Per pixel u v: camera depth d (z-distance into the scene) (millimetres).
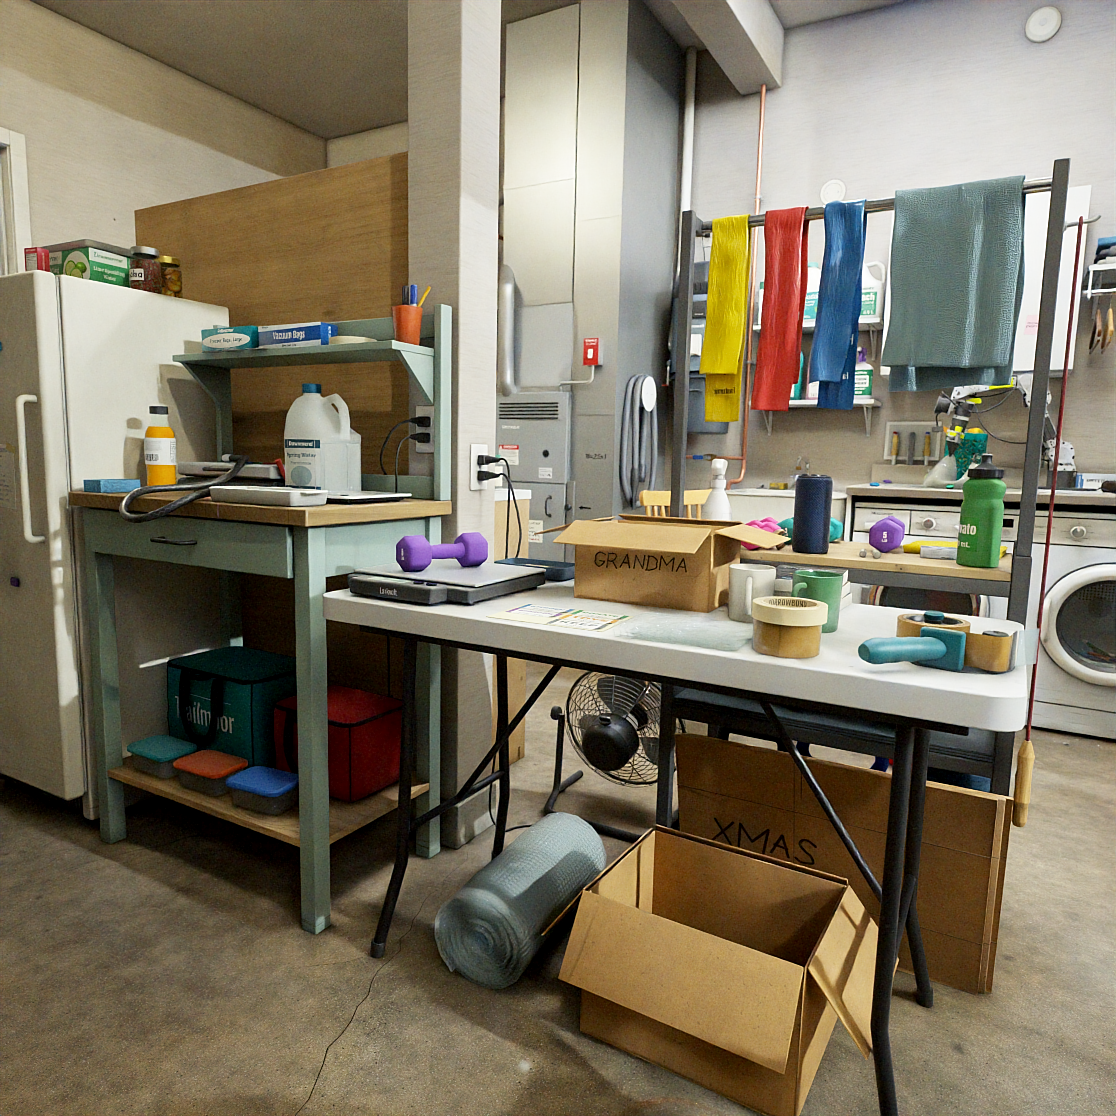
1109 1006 1506
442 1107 1239
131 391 2080
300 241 2249
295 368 2310
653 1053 1337
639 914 1311
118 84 4141
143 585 2155
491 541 2075
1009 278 1458
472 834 2095
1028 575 1445
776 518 3501
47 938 1638
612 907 1335
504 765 1888
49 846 2012
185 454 2231
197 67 4375
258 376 2390
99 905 1760
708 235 4118
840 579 1273
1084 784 2557
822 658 1114
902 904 1351
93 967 1551
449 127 1841
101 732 1996
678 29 3873
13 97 3727
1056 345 3174
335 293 2204
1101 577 2872
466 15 1810
